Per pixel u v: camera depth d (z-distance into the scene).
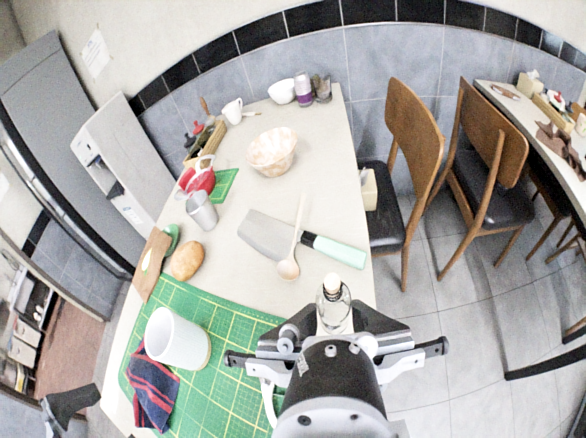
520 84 0.545
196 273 0.420
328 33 0.697
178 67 0.786
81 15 0.413
